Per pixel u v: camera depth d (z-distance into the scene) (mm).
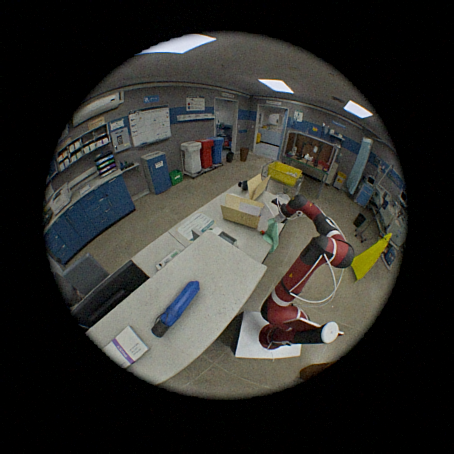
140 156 2305
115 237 1827
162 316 313
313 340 261
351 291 1206
